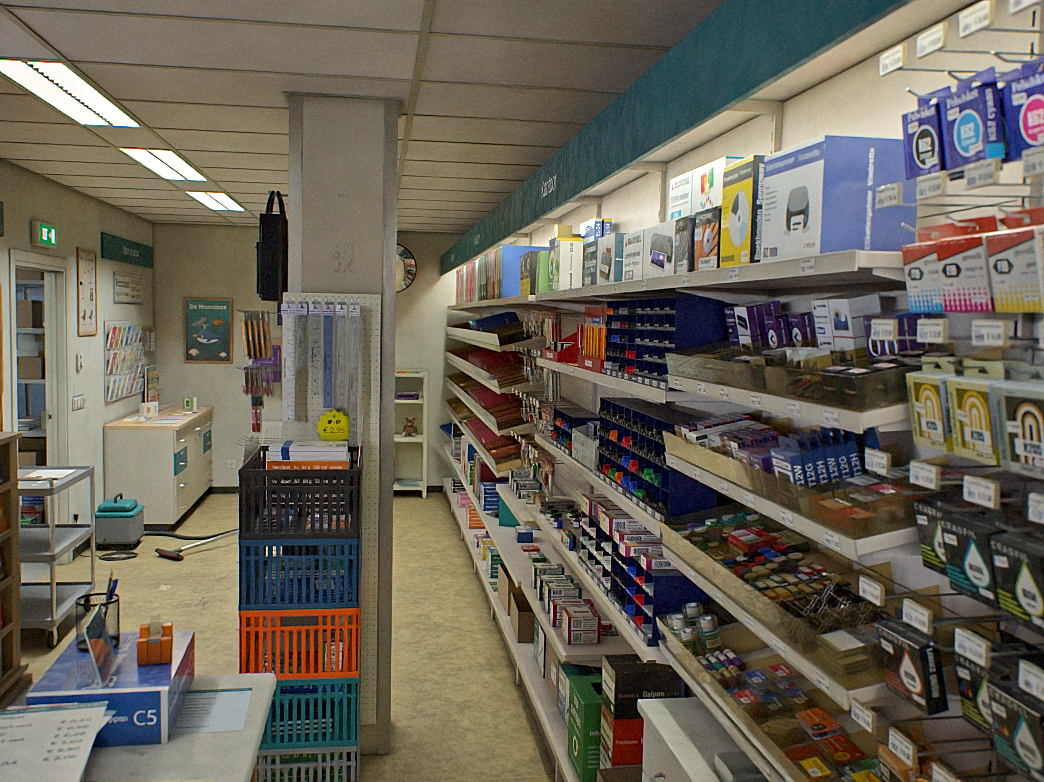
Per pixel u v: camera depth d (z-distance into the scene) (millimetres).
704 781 2161
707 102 1920
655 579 2678
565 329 5487
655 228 2860
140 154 5285
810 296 2400
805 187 1799
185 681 1926
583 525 3544
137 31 2962
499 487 5617
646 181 3871
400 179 6015
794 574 2095
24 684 1966
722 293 2598
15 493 1952
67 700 1694
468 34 2920
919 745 1581
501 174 5750
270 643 3252
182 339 9486
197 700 1926
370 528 3895
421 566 6995
